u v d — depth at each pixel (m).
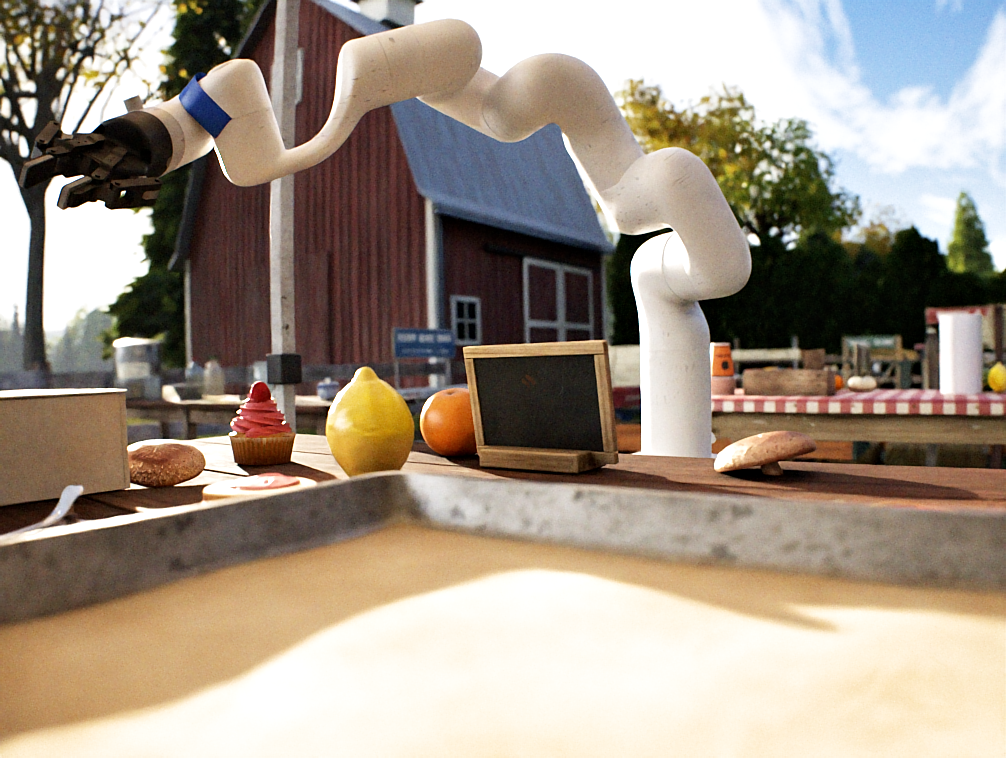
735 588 0.243
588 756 0.138
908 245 13.802
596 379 0.550
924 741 0.130
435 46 0.748
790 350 14.359
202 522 0.281
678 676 0.172
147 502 0.455
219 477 0.570
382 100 0.765
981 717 0.134
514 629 0.214
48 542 0.225
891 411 1.684
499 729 0.150
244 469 0.615
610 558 0.291
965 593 0.214
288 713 0.156
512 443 0.613
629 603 0.231
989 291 13.290
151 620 0.213
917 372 13.809
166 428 4.818
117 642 0.192
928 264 13.571
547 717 0.155
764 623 0.209
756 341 15.342
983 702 0.141
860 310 14.158
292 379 1.237
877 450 5.089
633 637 0.203
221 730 0.147
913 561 0.235
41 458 0.448
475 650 0.199
